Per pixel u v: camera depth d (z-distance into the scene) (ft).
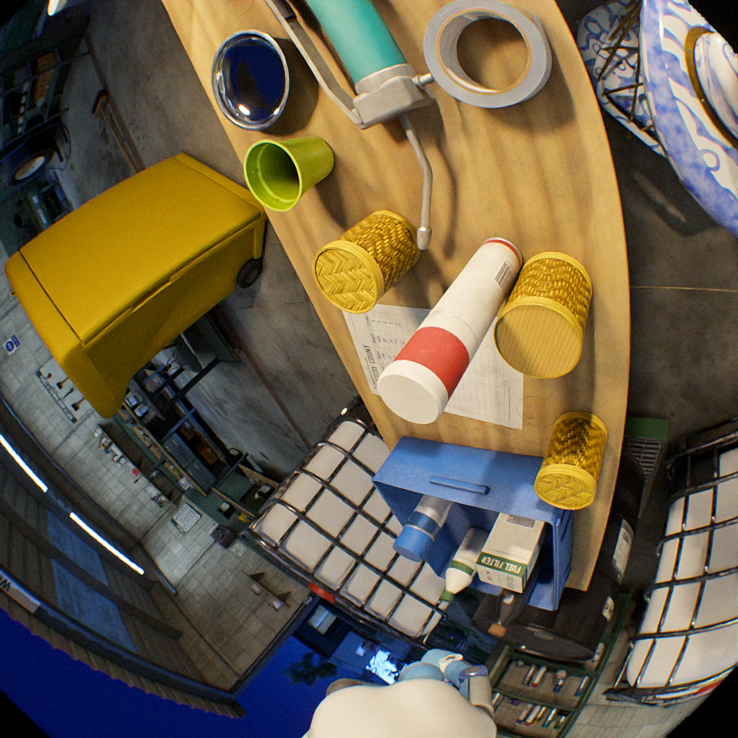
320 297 2.091
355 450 6.721
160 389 12.299
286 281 7.286
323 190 1.583
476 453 2.116
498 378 1.720
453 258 1.453
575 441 1.422
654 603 2.714
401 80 0.896
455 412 2.066
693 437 3.981
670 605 2.441
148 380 16.685
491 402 1.849
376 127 1.239
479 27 0.781
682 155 0.748
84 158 9.062
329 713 0.338
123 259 4.727
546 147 0.955
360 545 5.922
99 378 4.787
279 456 15.212
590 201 0.981
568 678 6.618
